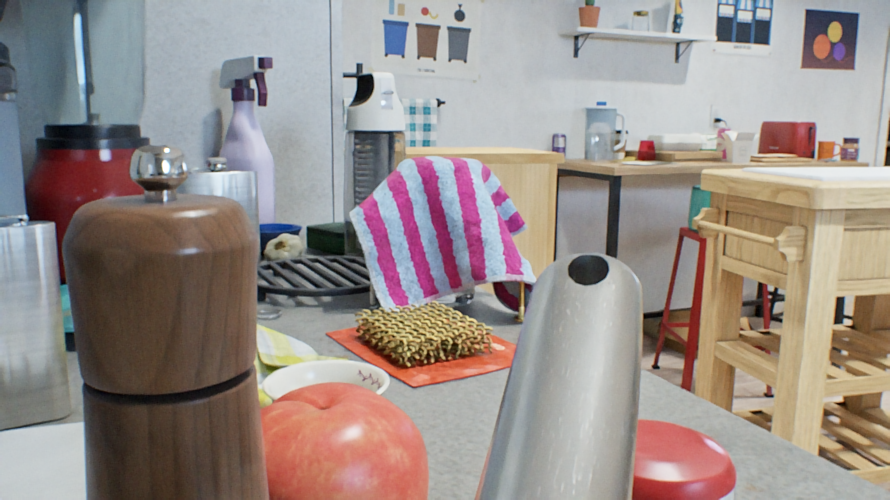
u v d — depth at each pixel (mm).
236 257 179
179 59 1037
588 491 102
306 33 1101
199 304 173
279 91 1100
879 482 2062
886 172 2111
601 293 155
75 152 776
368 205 681
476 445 419
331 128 1149
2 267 415
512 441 115
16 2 947
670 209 3758
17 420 432
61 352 442
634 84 3537
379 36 3001
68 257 171
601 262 171
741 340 2395
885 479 2065
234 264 179
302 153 1130
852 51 4074
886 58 4190
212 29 1048
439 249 692
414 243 699
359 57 2986
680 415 464
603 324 145
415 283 702
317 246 1022
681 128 3695
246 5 1060
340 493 260
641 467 268
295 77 1106
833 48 4010
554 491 102
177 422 175
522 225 744
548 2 3278
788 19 3850
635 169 2919
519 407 123
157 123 1041
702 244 2825
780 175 2063
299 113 1118
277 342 508
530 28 3266
